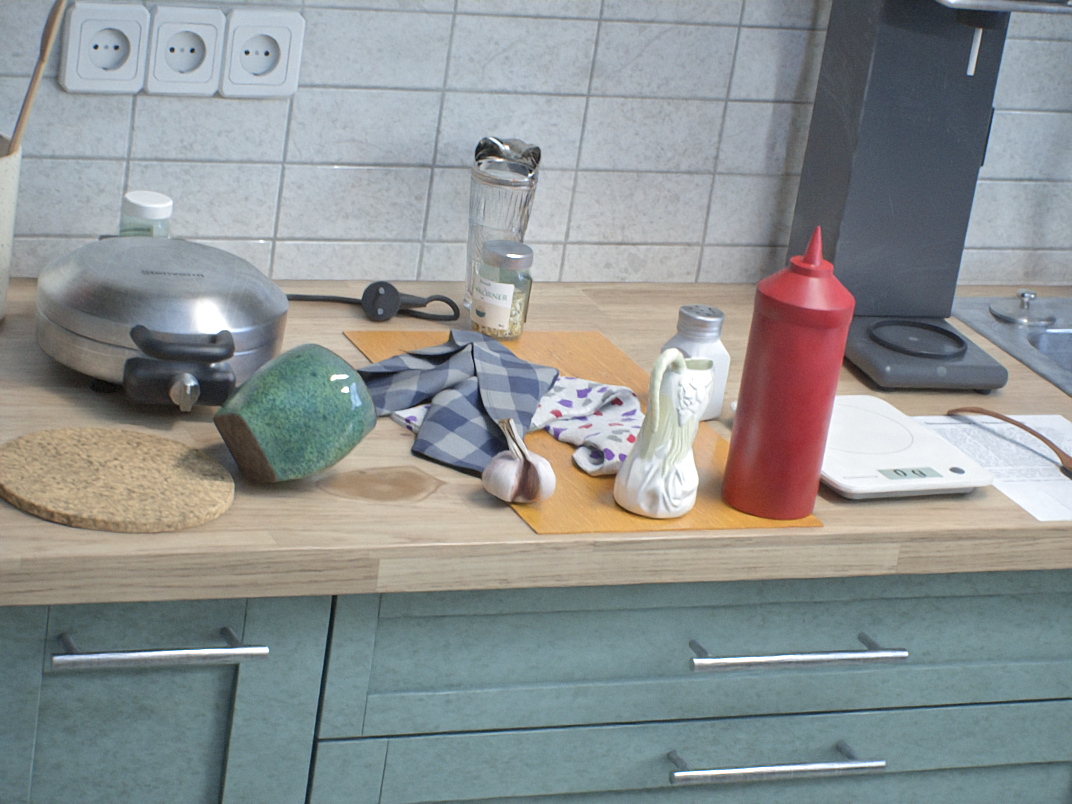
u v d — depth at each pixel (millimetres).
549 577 2489
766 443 2561
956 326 3156
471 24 2967
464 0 2955
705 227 3148
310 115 2938
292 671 2475
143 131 2880
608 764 2627
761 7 3080
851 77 2979
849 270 3017
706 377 2543
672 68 3067
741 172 3140
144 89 2862
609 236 3109
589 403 2728
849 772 2673
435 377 2703
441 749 2557
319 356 2487
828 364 2544
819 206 3039
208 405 2602
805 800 2733
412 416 2671
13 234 2868
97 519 2365
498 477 2513
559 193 3070
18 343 2724
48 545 2329
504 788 2595
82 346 2612
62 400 2611
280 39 2887
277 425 2456
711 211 3144
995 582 2714
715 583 2600
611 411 2742
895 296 3044
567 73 3025
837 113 3005
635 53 3045
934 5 2941
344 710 2507
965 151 3009
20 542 2327
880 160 2983
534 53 3003
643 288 3126
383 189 2995
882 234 3014
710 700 2643
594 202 3089
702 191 3131
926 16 2942
